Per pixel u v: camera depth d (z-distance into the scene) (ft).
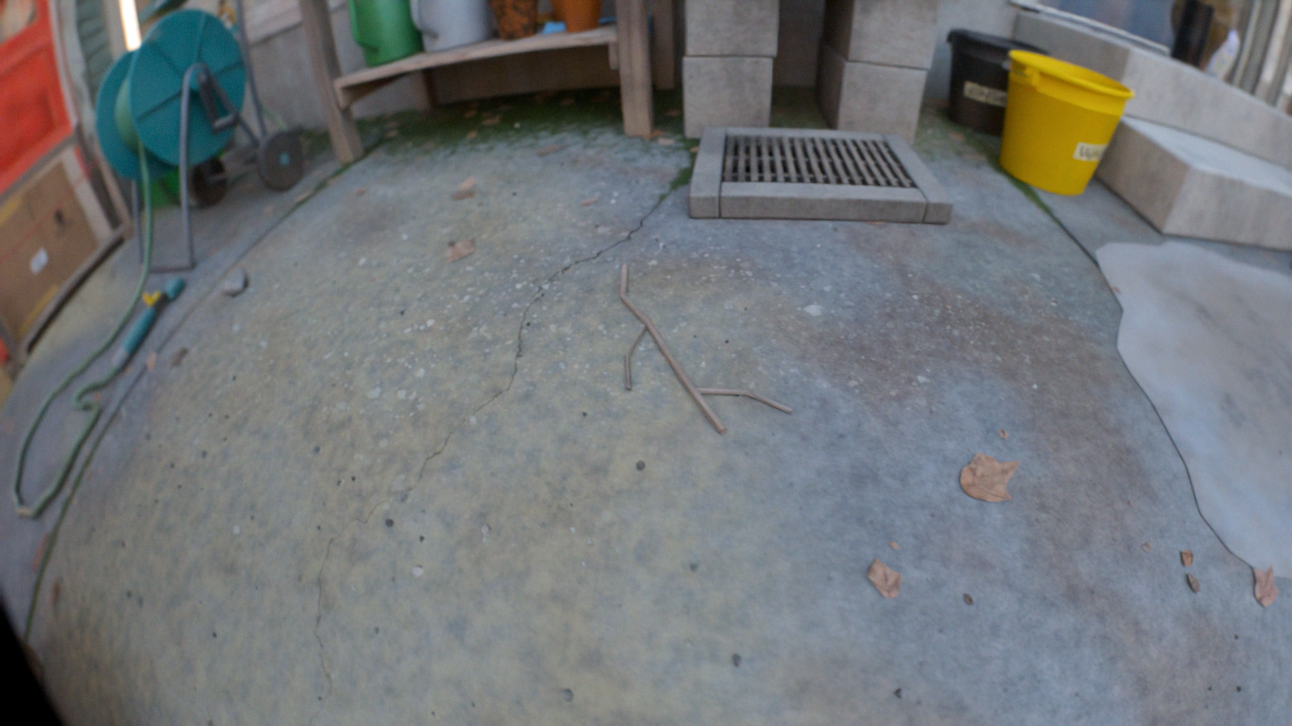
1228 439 1.363
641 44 2.971
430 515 1.093
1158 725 0.651
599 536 1.135
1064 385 1.631
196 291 1.719
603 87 4.663
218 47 1.815
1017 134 3.051
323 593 0.809
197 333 1.451
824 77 3.823
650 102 3.347
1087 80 3.083
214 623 0.558
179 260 1.981
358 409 1.332
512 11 2.862
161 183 1.993
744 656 0.922
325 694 0.593
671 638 0.943
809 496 1.278
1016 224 2.634
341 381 1.416
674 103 4.140
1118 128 3.100
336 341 1.576
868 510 1.246
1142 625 0.892
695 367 1.646
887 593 1.047
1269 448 1.298
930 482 1.318
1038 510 1.227
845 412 1.522
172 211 2.748
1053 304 2.033
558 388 1.525
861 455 1.392
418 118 4.106
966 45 3.621
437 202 2.569
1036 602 1.002
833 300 1.976
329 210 2.522
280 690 0.533
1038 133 2.881
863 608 1.024
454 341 1.654
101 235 1.888
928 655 0.919
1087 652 0.867
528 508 1.170
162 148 1.484
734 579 1.077
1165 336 1.866
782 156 3.104
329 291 1.833
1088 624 0.929
